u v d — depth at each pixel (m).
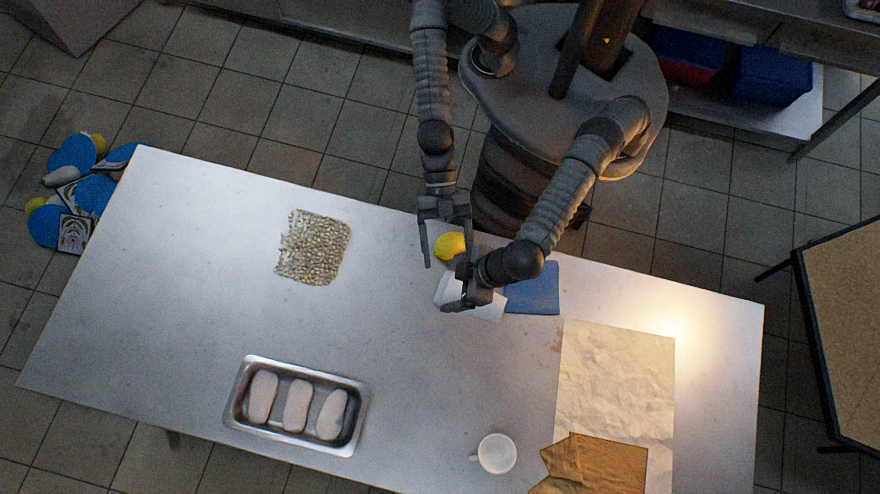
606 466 1.469
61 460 2.183
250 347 1.527
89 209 2.470
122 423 2.240
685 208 2.689
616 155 1.171
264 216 1.656
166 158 1.703
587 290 1.631
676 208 2.687
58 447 2.198
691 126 2.847
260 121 2.730
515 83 1.607
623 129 1.199
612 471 1.465
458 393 1.514
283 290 1.585
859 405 2.055
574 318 1.601
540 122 1.567
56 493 2.144
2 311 2.363
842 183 2.780
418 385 1.516
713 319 1.621
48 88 2.732
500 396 1.517
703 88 2.685
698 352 1.586
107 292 1.557
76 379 1.476
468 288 1.160
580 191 1.092
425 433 1.476
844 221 2.710
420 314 1.582
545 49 1.651
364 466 1.441
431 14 1.201
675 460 1.485
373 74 2.854
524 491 1.440
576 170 1.093
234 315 1.554
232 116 2.731
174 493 2.165
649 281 1.650
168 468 2.194
